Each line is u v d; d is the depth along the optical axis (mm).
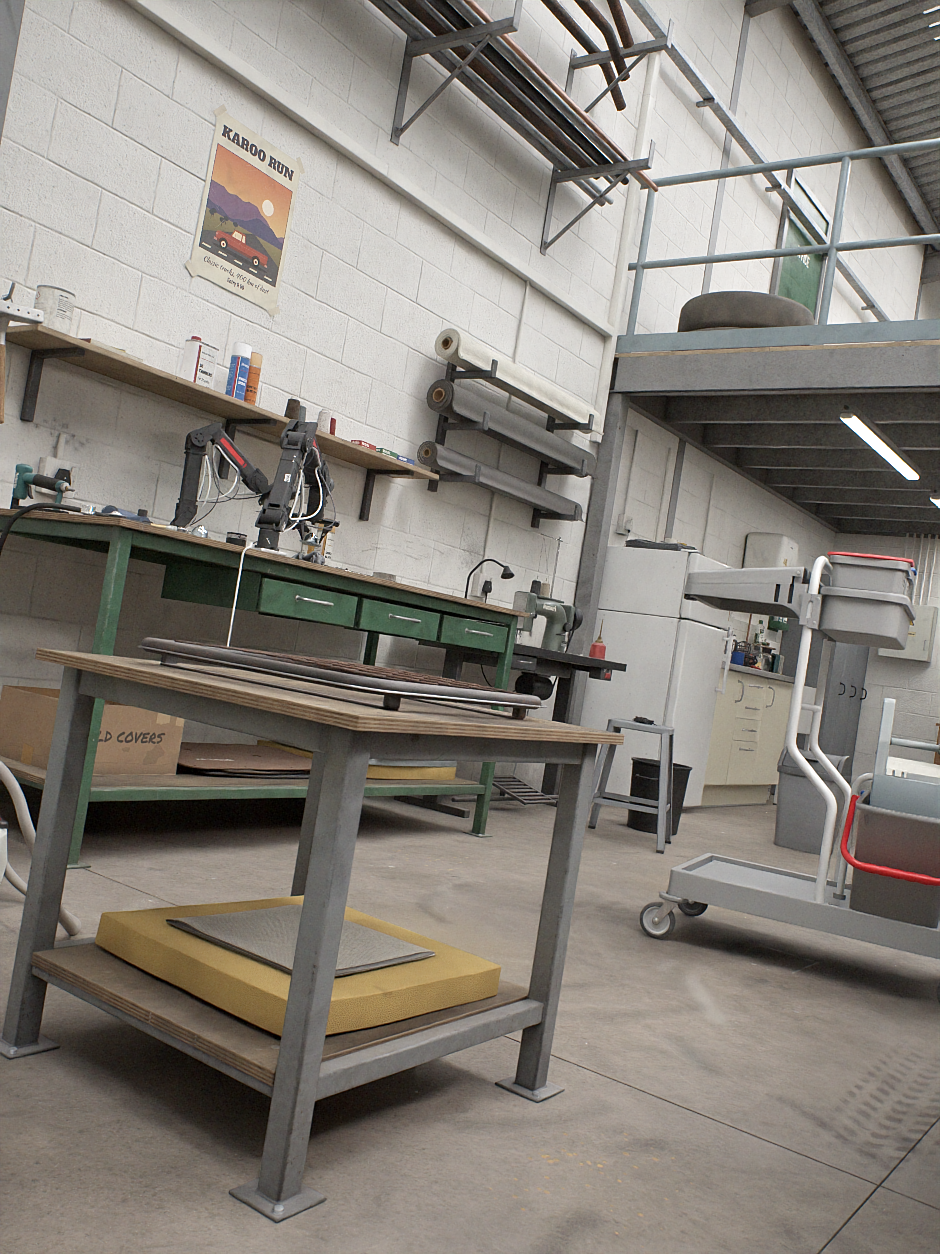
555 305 5732
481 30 4368
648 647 6068
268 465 4233
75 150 3436
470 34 4399
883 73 8486
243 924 1739
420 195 4701
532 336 5591
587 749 1795
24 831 2098
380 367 4691
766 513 8416
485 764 4314
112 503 3687
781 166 5765
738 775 6965
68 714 1649
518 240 5402
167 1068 1657
